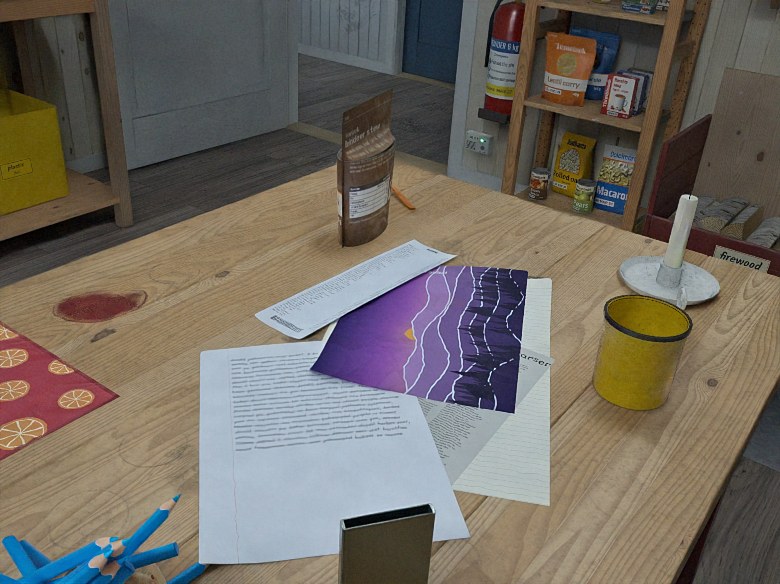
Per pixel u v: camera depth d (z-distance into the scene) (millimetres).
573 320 925
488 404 765
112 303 894
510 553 602
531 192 2943
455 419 742
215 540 591
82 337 830
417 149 3771
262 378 782
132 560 478
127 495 631
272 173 3365
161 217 2892
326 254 1041
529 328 901
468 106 3270
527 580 580
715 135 2682
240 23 3474
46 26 2903
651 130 2526
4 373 764
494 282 976
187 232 1075
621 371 757
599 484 677
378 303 929
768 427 1979
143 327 854
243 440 695
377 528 485
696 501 665
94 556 438
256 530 605
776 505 1732
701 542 1209
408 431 719
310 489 647
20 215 2545
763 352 887
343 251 1052
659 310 795
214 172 3333
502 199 1255
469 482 668
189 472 659
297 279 974
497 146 3253
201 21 3306
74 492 631
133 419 716
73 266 968
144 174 3264
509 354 848
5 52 2811
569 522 635
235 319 881
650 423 758
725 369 851
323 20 5267
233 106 3601
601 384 784
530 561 596
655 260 1064
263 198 1198
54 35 2947
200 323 869
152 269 974
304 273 989
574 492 666
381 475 666
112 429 702
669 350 737
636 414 769
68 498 624
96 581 433
